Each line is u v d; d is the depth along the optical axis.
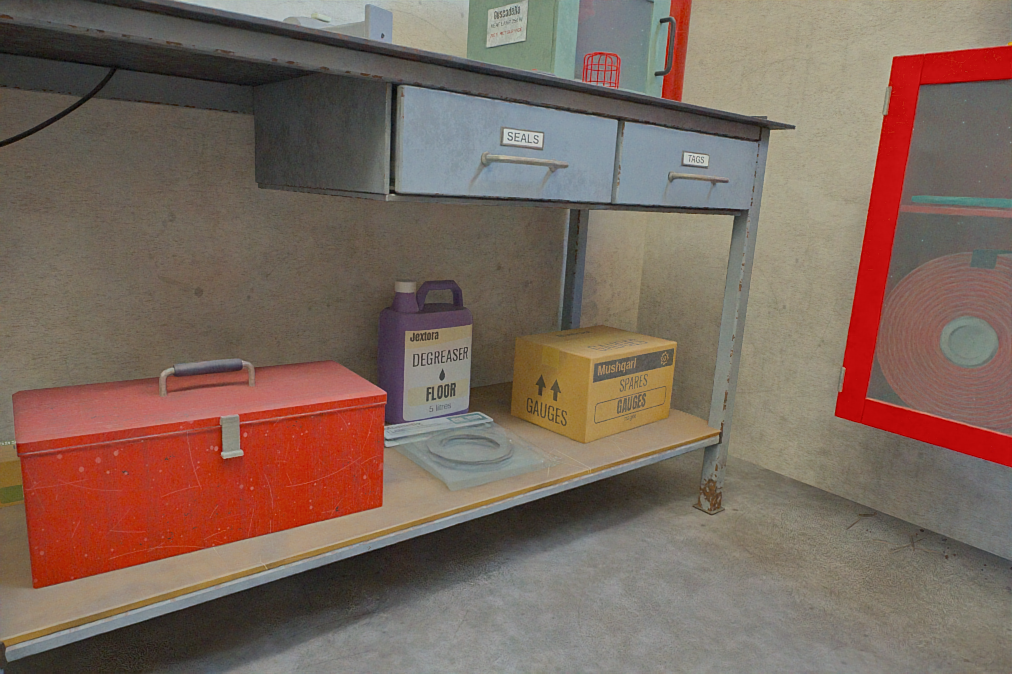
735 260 1.473
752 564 1.368
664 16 1.372
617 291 2.095
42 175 1.140
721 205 1.362
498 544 1.386
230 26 0.747
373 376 1.617
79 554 0.836
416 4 1.498
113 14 0.677
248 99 1.254
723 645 1.112
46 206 1.152
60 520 0.816
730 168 1.356
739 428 1.925
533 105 1.048
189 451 0.888
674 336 2.071
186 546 0.911
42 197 1.146
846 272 1.659
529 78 0.987
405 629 1.104
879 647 1.129
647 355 1.497
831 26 1.634
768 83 1.770
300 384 1.043
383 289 1.588
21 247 1.142
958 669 1.085
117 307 1.250
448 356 1.459
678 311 2.052
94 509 0.836
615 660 1.060
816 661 1.085
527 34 1.270
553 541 1.411
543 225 1.855
